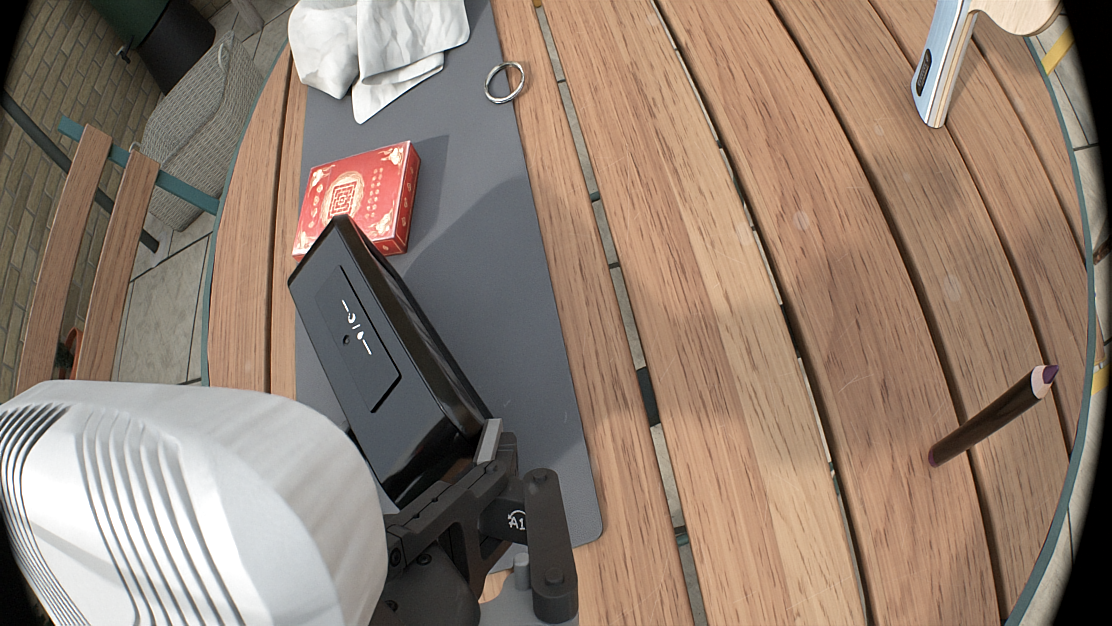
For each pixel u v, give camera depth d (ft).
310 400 1.020
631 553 0.770
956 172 0.792
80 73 5.290
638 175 0.988
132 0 5.313
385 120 1.230
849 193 0.854
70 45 4.982
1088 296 0.600
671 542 0.759
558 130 1.076
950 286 0.735
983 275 0.715
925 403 0.693
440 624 0.367
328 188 1.124
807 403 0.764
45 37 4.384
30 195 4.327
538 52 1.172
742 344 0.829
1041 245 0.676
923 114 0.837
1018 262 0.691
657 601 0.734
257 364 1.110
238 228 1.299
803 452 0.742
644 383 0.916
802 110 0.937
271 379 1.084
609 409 0.858
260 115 1.456
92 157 1.829
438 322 0.993
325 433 0.174
